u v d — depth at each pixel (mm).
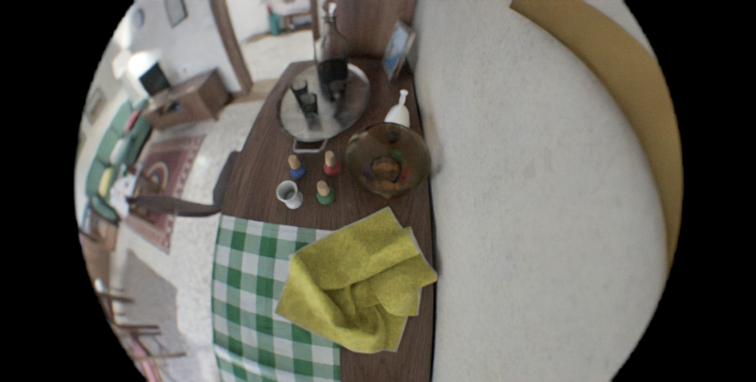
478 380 112
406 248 306
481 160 208
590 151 64
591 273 52
